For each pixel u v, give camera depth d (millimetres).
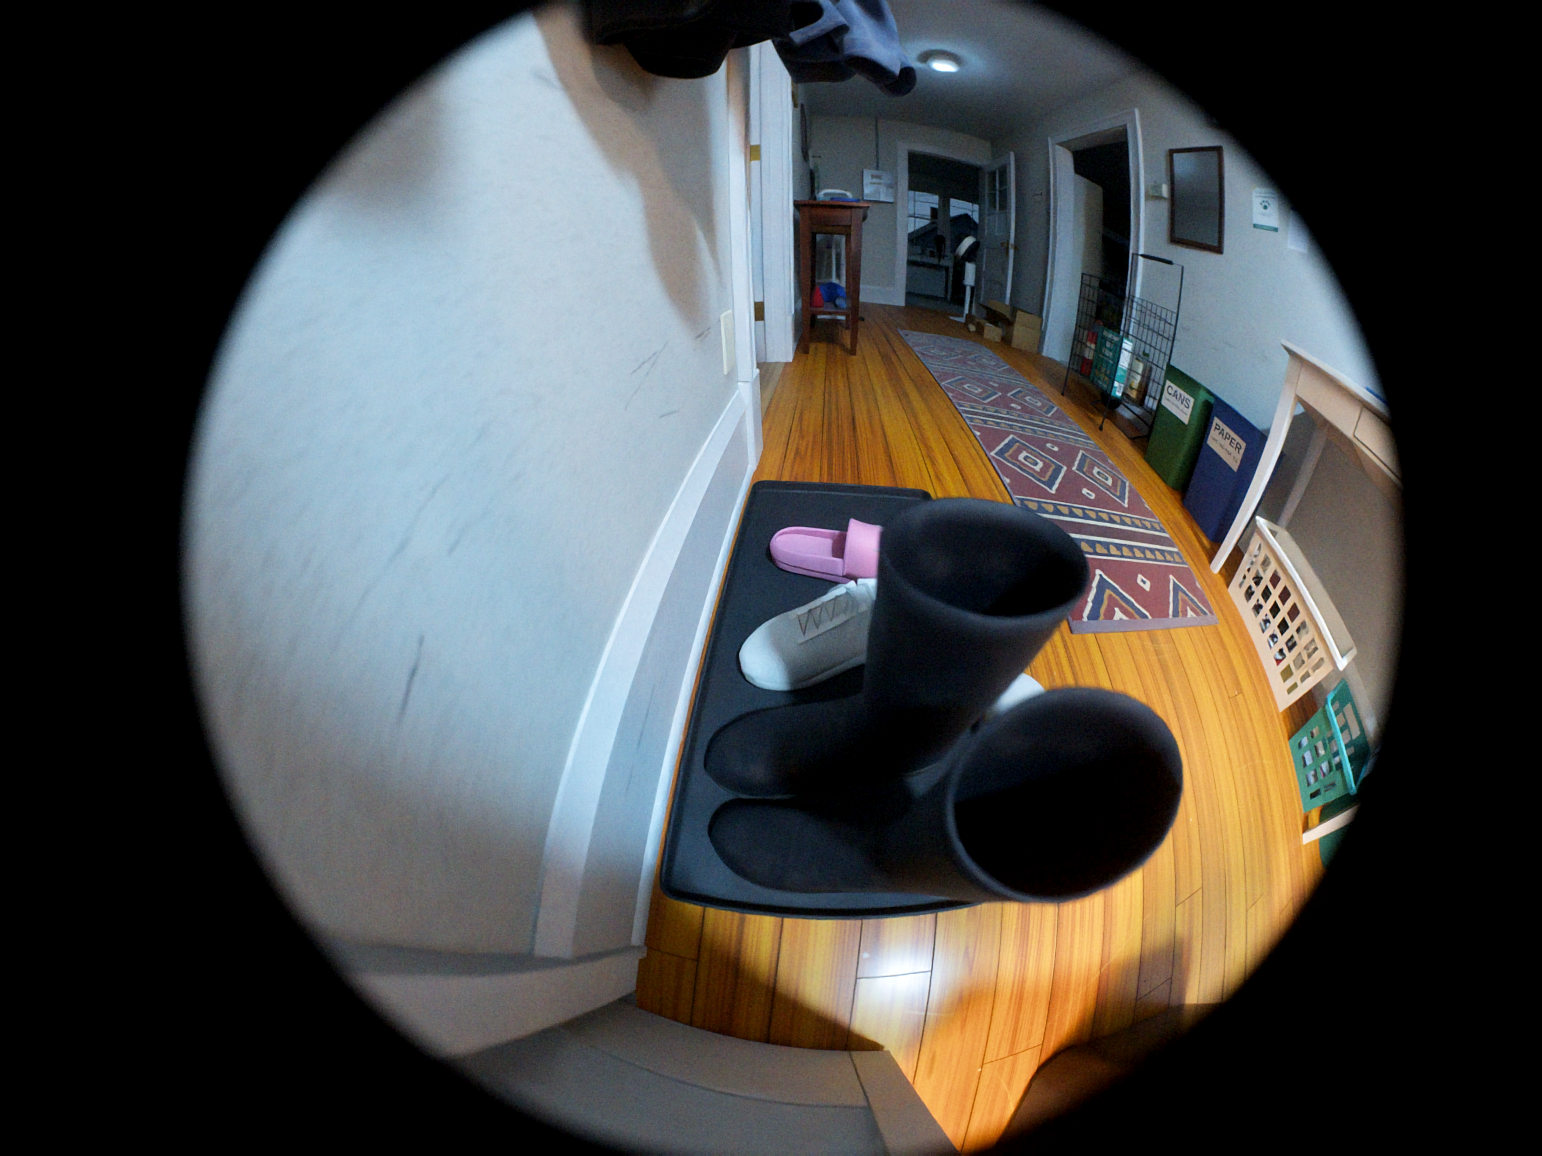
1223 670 423
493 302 131
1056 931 218
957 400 1266
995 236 2367
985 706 259
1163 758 111
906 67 168
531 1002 70
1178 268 656
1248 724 308
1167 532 754
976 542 265
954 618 181
